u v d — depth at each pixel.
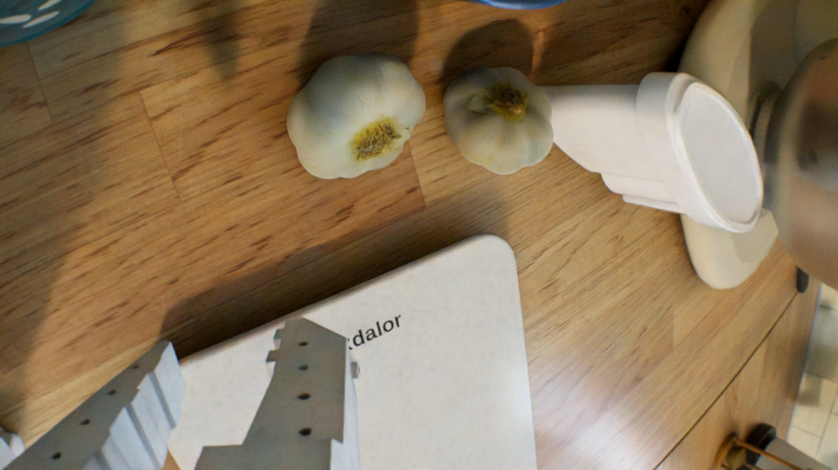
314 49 0.176
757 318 0.487
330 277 0.200
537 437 0.298
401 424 0.212
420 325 0.206
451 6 0.202
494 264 0.221
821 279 0.266
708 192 0.193
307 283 0.195
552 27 0.234
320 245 0.194
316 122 0.150
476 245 0.213
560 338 0.287
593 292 0.295
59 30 0.128
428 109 0.207
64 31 0.129
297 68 0.174
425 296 0.204
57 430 0.072
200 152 0.163
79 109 0.138
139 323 0.162
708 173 0.190
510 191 0.241
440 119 0.211
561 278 0.275
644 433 0.384
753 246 0.346
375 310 0.193
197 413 0.162
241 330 0.184
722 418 0.498
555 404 0.300
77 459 0.065
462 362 0.223
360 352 0.193
